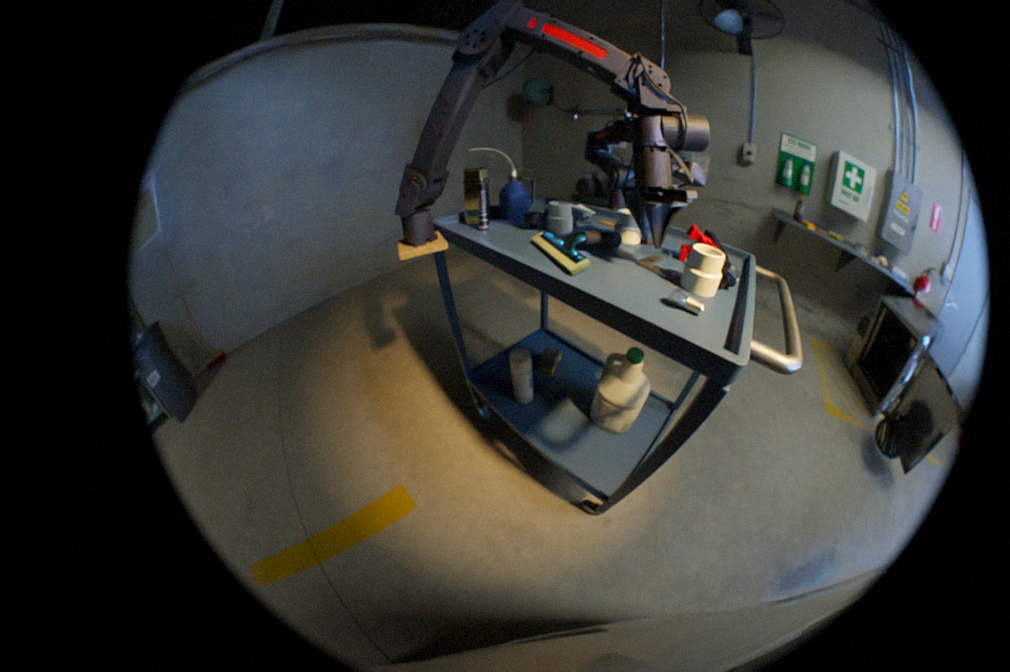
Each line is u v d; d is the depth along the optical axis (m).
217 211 0.485
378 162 1.580
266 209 0.903
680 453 0.789
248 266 0.875
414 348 1.251
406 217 0.366
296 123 0.826
